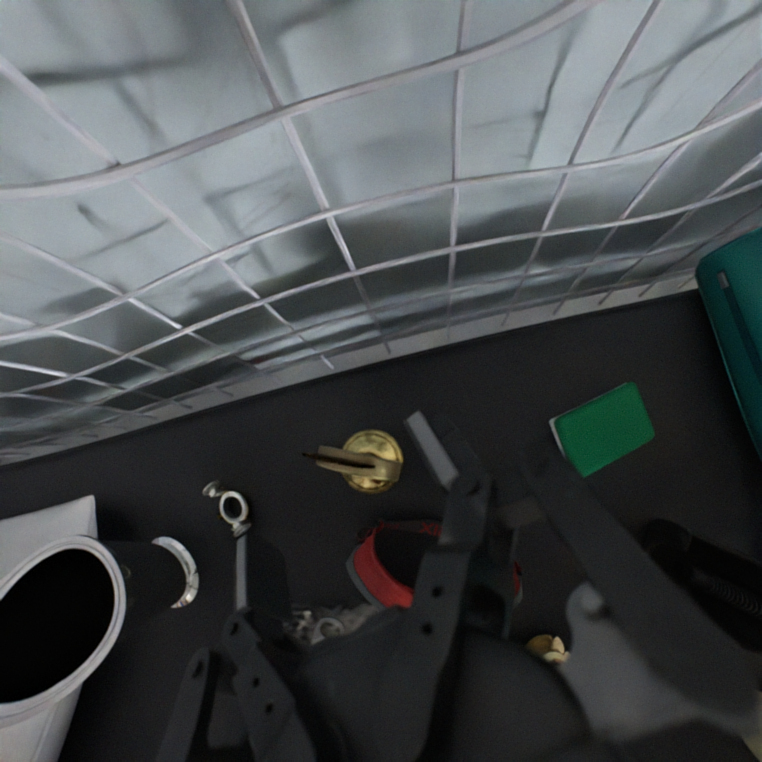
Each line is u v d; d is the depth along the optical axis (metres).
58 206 0.246
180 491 0.402
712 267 0.344
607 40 0.225
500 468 0.101
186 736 0.087
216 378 0.745
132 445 0.425
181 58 0.181
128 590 0.269
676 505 0.335
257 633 0.099
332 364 0.660
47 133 0.206
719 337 0.347
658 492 0.340
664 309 0.372
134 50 0.178
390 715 0.057
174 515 0.399
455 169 0.239
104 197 0.245
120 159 0.221
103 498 0.416
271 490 0.390
